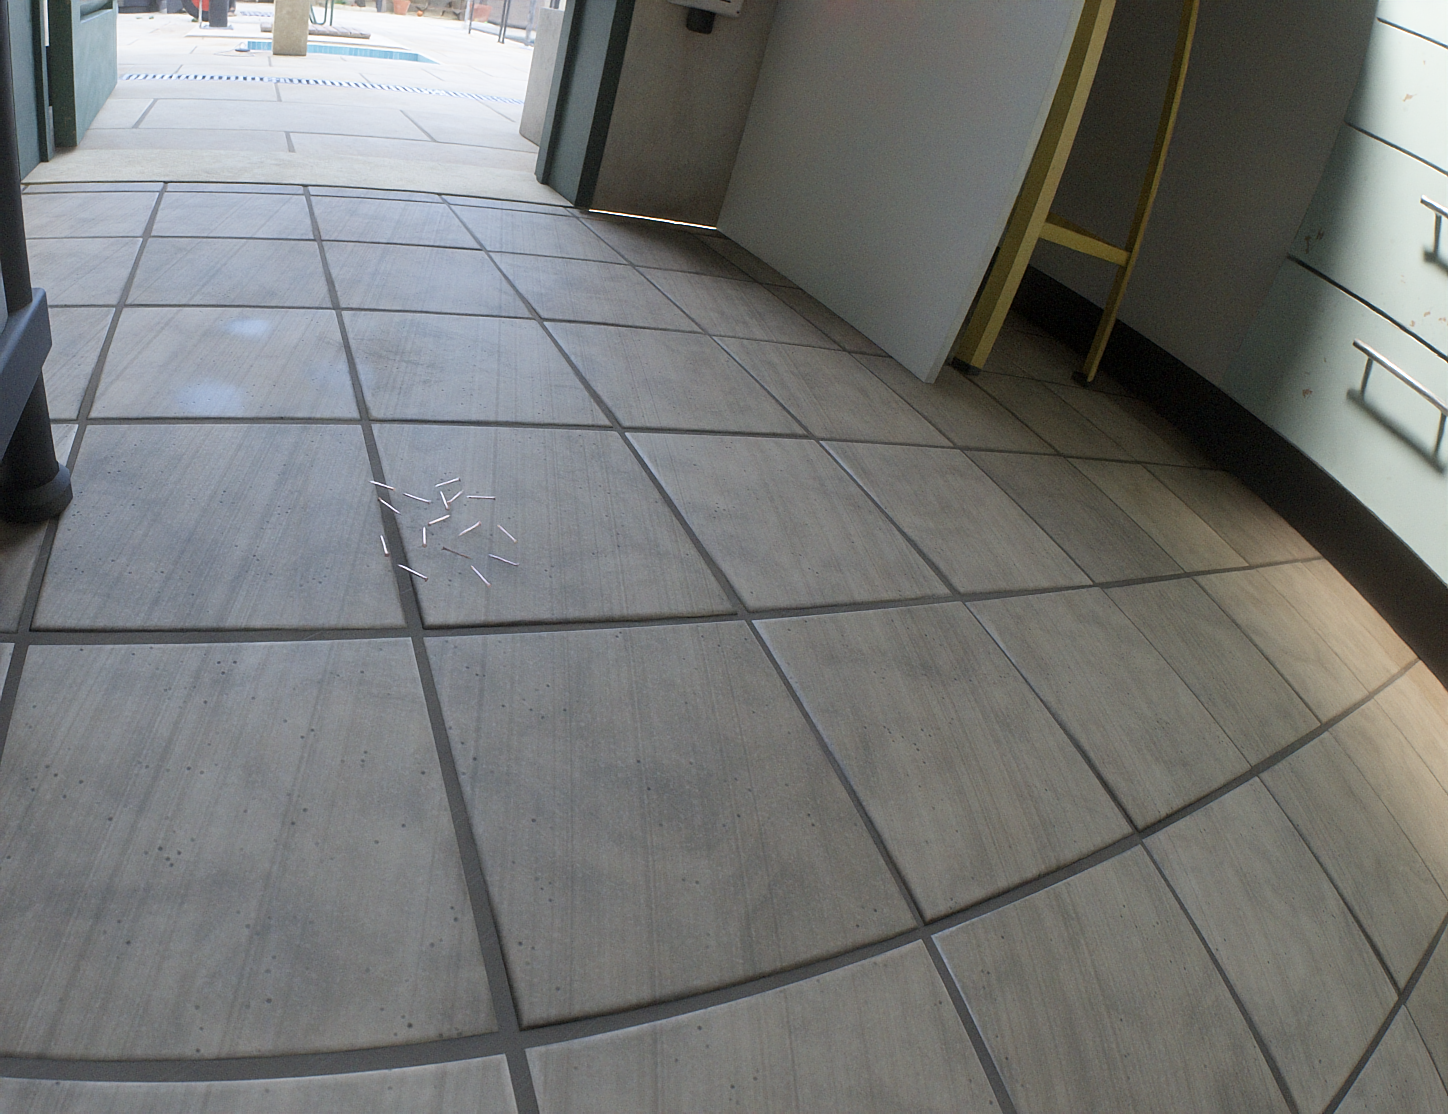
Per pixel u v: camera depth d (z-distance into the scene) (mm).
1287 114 540
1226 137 648
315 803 311
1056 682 389
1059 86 619
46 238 828
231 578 413
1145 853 284
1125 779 325
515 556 447
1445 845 235
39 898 263
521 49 4878
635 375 662
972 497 564
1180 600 475
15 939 249
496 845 300
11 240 340
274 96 1786
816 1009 241
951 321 710
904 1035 228
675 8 935
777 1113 210
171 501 461
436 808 313
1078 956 245
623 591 431
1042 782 327
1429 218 360
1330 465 550
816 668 391
